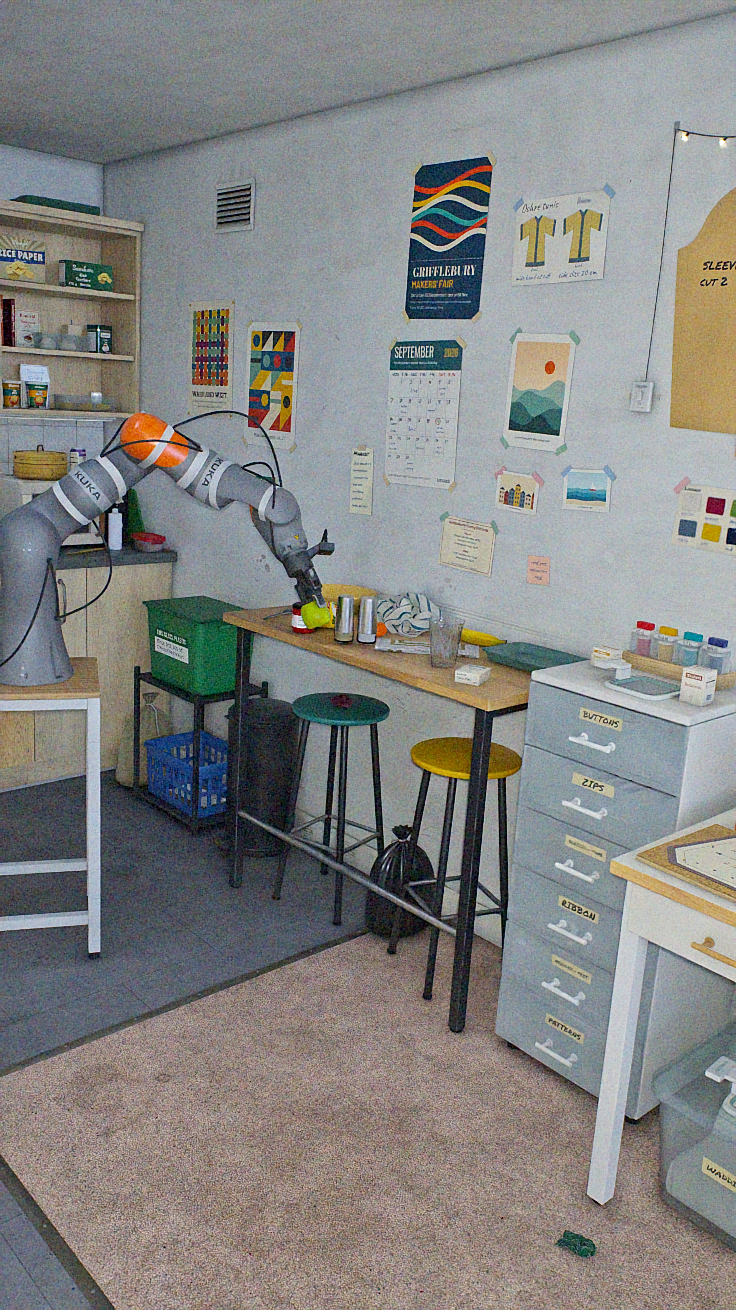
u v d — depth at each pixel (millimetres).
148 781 4014
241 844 3352
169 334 4079
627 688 2259
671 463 2518
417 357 3101
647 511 2582
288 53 2740
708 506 2455
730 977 1809
